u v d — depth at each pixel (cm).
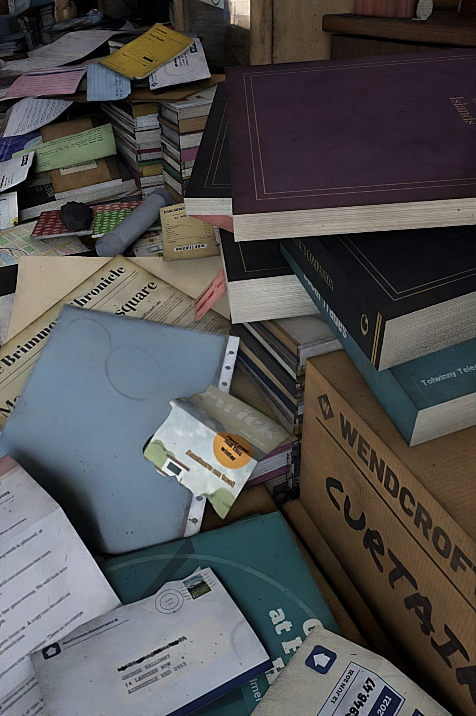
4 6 371.2
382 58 56.8
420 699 42.2
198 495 59.1
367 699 41.6
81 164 110.6
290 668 45.0
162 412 65.3
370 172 42.9
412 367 44.7
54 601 47.6
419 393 43.0
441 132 46.3
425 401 42.4
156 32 108.2
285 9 97.3
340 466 54.7
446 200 40.0
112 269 79.7
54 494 57.8
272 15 97.4
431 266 44.2
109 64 104.0
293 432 66.0
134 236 87.3
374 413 49.1
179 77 100.4
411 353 44.6
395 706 41.6
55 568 48.6
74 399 65.1
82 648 45.3
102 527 56.3
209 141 54.4
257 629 47.9
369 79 53.7
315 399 56.5
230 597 49.5
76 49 132.6
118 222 95.4
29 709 42.7
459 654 42.5
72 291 76.8
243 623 47.4
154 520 57.3
